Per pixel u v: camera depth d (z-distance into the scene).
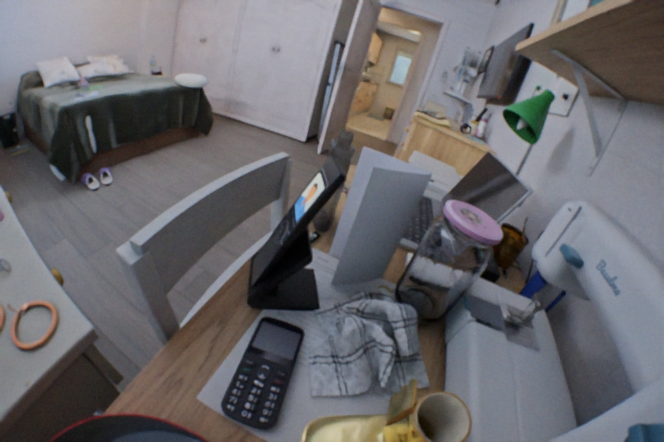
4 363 0.104
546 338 0.292
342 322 0.290
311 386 0.246
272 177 0.431
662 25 0.094
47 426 0.126
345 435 0.187
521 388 0.217
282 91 2.950
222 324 0.280
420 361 0.304
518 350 0.264
